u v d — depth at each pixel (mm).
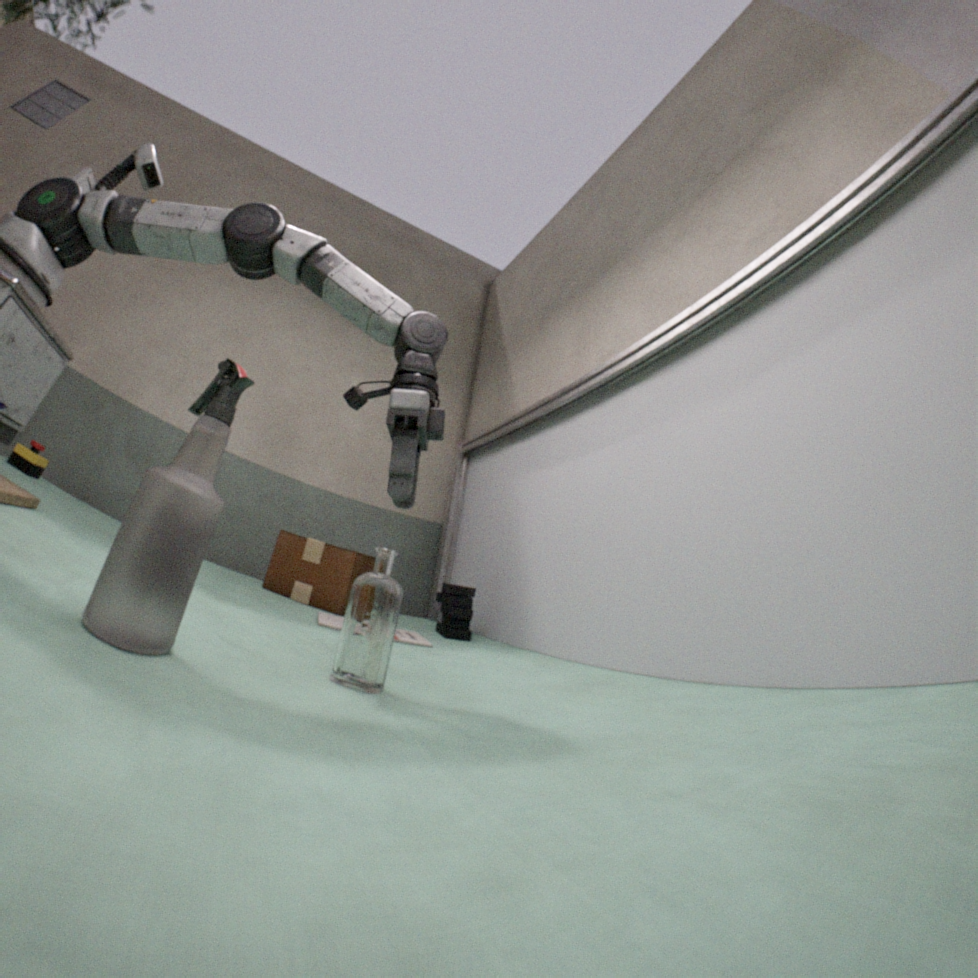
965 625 150
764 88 837
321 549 740
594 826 89
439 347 548
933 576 198
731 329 612
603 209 1360
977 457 215
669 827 82
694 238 884
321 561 720
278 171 1792
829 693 202
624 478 668
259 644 295
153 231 494
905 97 474
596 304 1142
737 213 786
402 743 165
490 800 111
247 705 157
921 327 325
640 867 61
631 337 937
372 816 86
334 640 419
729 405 547
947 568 191
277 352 1316
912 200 381
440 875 58
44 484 552
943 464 243
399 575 1065
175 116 1615
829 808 67
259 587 665
